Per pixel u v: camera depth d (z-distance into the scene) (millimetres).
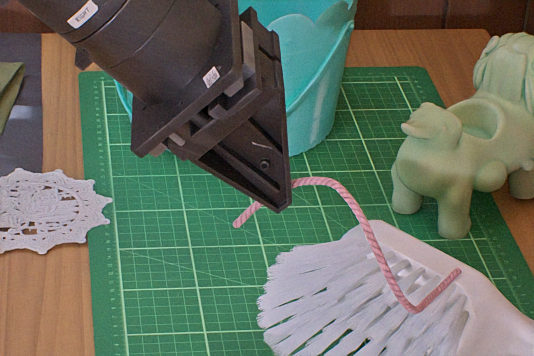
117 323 936
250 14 775
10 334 926
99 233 1027
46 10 718
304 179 813
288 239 1028
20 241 1014
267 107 782
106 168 1106
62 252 1009
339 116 1191
